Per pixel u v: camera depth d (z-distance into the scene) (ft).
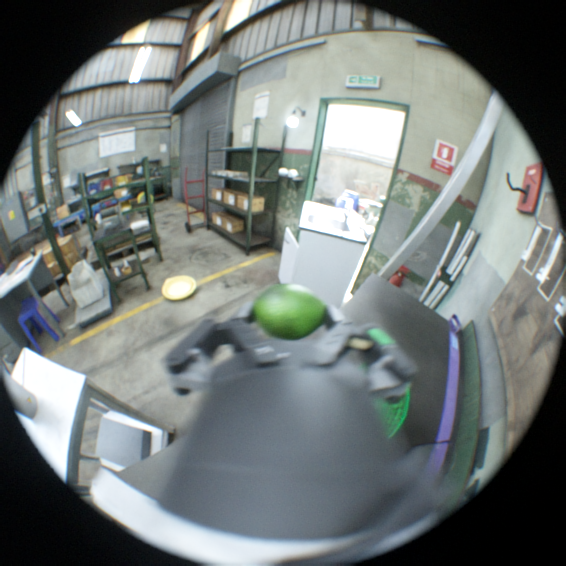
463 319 1.813
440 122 2.142
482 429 0.429
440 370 1.167
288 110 5.012
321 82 3.608
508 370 0.479
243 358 0.289
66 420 0.466
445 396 0.940
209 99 7.206
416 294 4.699
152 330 4.194
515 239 0.871
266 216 8.297
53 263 4.018
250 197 6.329
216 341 0.412
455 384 1.000
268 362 0.245
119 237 5.359
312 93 4.062
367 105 3.440
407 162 3.442
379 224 4.856
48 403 0.443
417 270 4.457
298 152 5.704
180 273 6.378
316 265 4.256
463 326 1.721
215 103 7.037
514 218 0.892
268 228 8.523
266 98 5.245
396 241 4.667
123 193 9.537
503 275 1.067
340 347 0.290
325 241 3.851
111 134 8.592
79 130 5.593
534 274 0.449
